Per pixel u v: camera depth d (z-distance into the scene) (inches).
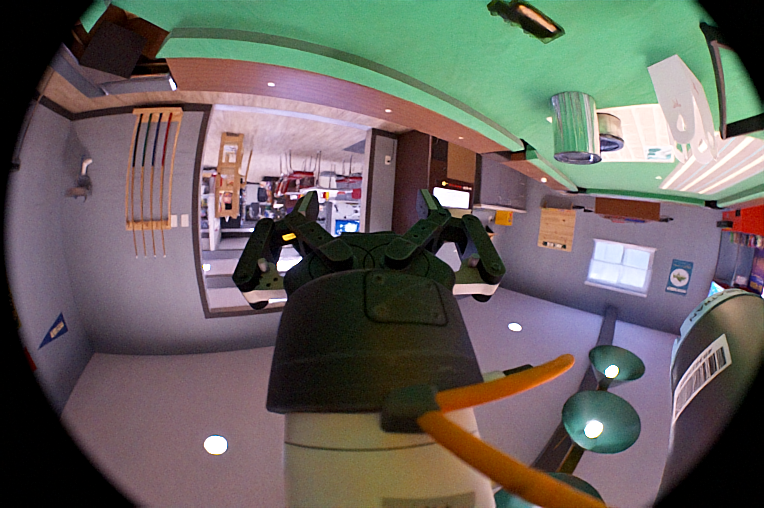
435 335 2.23
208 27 5.62
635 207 57.66
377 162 104.84
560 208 144.45
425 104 15.89
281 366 1.98
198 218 63.89
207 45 6.08
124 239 44.75
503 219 163.60
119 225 42.87
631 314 95.64
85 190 27.25
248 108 68.09
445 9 6.68
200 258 65.41
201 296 66.17
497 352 91.57
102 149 32.36
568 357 1.99
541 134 21.12
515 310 138.73
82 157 25.25
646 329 82.12
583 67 8.07
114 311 40.57
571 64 8.29
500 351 92.18
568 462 12.45
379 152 104.58
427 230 4.90
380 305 2.36
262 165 198.36
